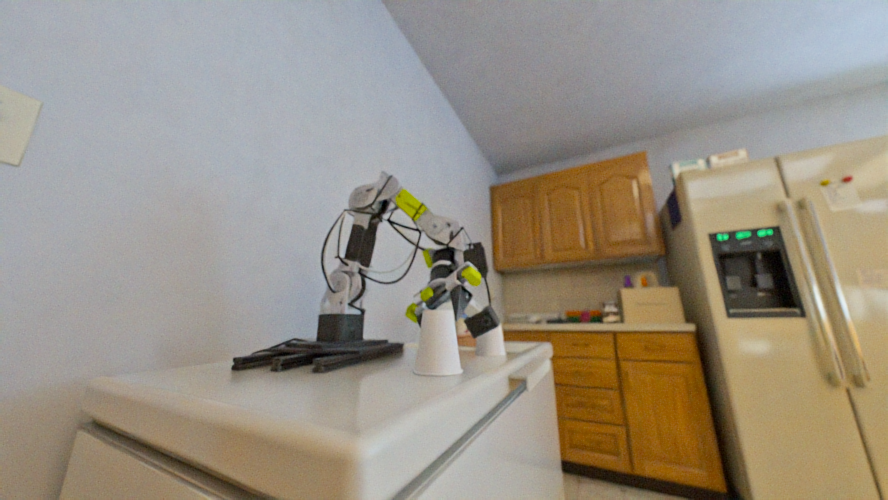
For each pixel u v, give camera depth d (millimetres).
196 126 639
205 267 625
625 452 1619
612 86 1895
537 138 2430
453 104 2043
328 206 950
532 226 2439
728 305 1429
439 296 528
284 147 829
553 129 2317
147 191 554
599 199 2237
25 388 413
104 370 481
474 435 356
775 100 2026
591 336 1812
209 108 666
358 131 1127
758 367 1341
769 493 1248
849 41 1598
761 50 1648
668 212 1950
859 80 1860
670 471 1518
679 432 1534
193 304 599
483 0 1382
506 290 2742
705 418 1498
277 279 766
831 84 1891
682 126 2291
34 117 443
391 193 637
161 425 293
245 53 757
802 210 1380
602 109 2101
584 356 1807
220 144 679
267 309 734
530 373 505
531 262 2377
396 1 1384
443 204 1760
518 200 2543
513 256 2466
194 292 602
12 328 409
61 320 448
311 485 190
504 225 2556
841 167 1349
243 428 235
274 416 237
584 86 1894
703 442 1483
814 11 1441
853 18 1476
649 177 2123
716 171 1566
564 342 1876
